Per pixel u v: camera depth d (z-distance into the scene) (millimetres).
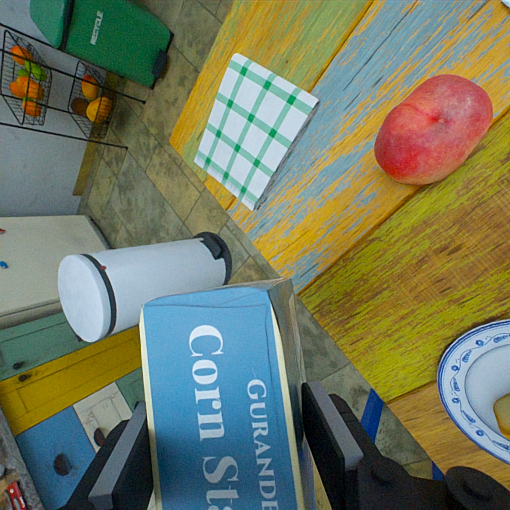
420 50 273
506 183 256
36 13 1172
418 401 334
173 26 1399
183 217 1607
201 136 446
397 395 346
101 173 2001
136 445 74
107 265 980
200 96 433
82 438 1343
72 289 990
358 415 1216
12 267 1544
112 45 1263
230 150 401
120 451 73
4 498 1185
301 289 395
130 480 68
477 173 266
